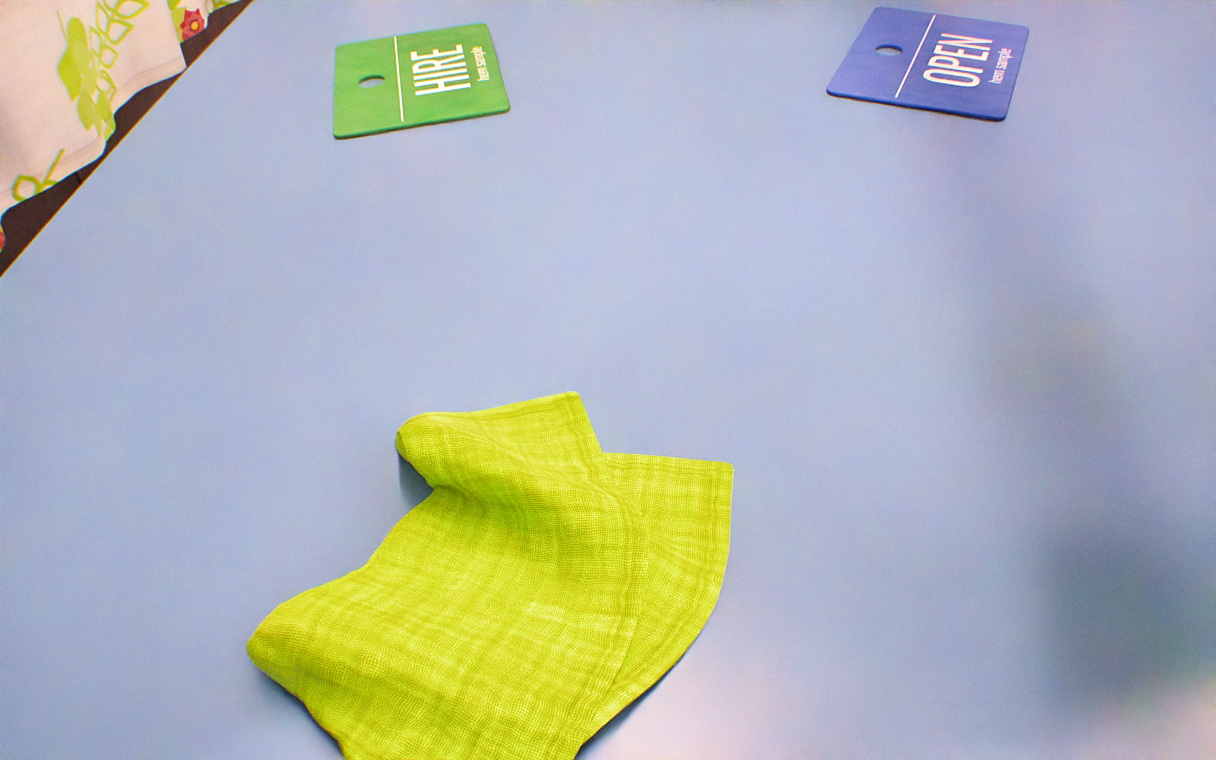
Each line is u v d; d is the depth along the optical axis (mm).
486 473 383
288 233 568
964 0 759
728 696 338
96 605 381
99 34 681
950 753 316
